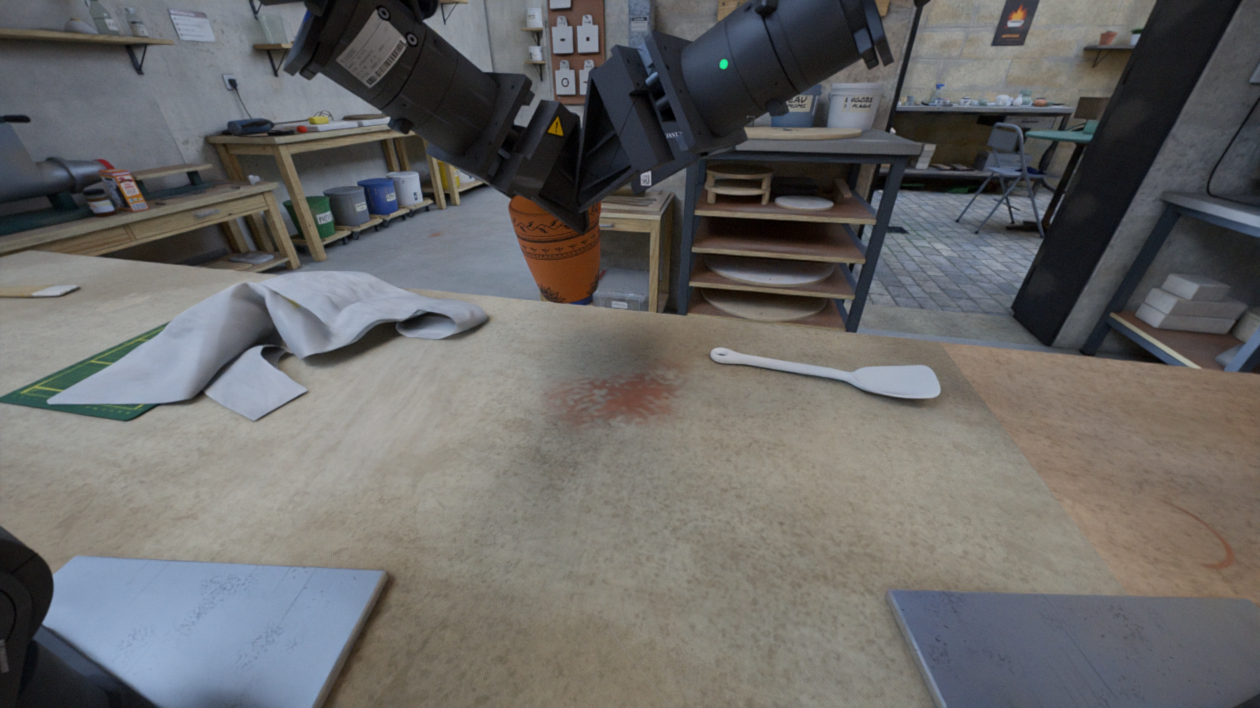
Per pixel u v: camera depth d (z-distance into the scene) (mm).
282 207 3241
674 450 372
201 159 2705
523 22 5418
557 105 291
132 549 294
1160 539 295
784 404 424
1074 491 331
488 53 5624
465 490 336
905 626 241
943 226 3671
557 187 341
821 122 1773
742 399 431
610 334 545
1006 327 2147
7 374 477
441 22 4697
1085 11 4229
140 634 239
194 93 2630
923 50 4662
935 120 4936
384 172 4164
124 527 309
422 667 233
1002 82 4638
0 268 769
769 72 250
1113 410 413
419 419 409
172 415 415
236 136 2701
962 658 227
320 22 230
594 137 305
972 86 4713
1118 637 234
